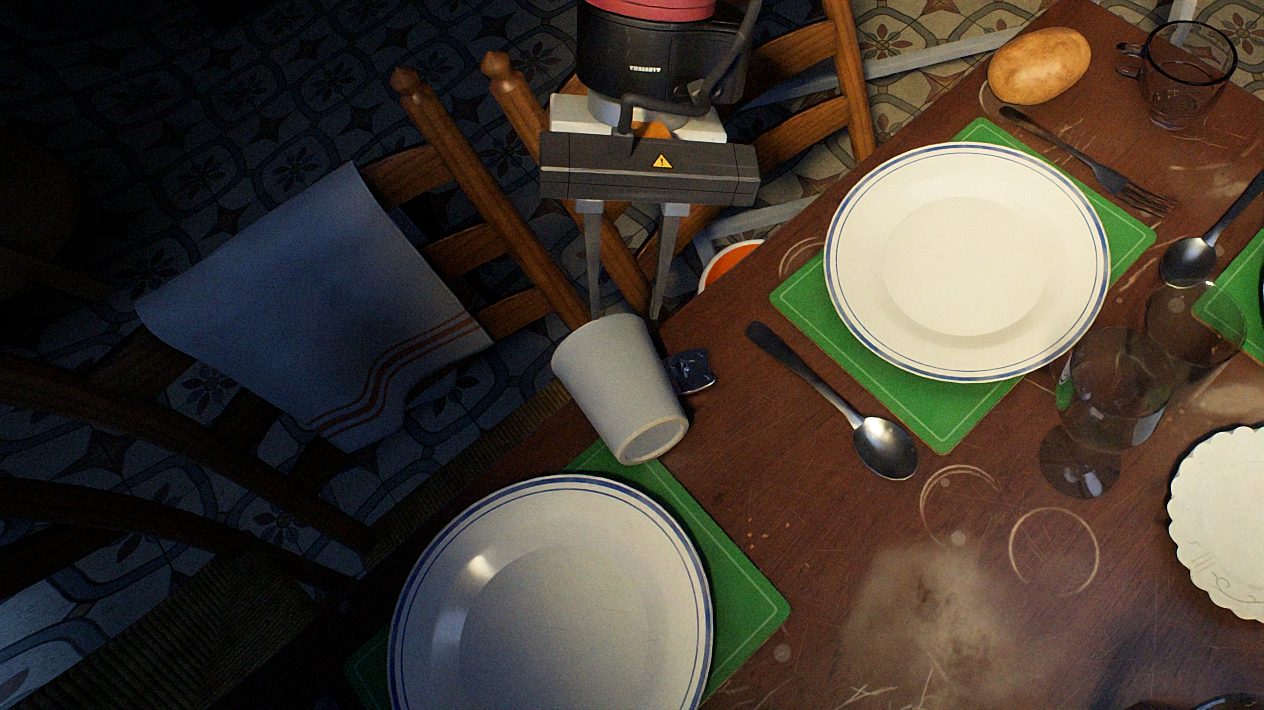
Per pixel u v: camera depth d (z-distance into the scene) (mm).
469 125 1908
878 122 1844
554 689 582
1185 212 769
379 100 1974
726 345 725
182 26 2188
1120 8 1982
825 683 586
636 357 649
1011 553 624
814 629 605
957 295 726
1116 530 629
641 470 666
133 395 679
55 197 1710
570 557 629
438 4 2139
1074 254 726
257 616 935
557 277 947
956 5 2015
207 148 1944
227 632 927
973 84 862
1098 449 661
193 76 2082
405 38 2082
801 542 637
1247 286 720
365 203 717
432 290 832
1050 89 800
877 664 591
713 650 595
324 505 896
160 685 906
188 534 909
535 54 2012
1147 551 620
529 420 1049
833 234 745
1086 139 818
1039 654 588
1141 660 582
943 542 631
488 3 2124
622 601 611
